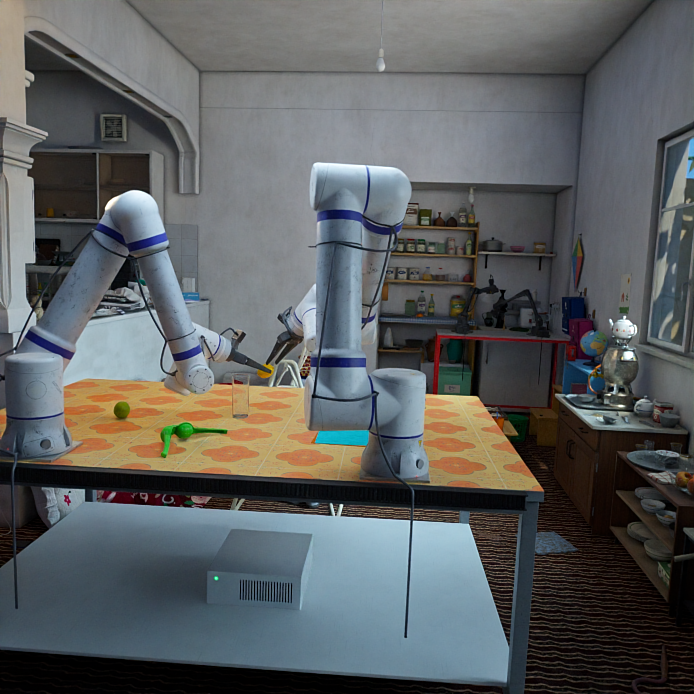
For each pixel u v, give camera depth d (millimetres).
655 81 4194
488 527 3626
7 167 3196
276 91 6200
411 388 1787
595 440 3524
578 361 5044
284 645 2041
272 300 6459
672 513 3023
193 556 2633
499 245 6631
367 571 2557
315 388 1734
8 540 3244
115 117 6342
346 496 1766
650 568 2991
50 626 2098
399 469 1808
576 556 3291
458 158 6122
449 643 2083
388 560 2660
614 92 5046
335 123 6190
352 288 1788
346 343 1777
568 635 2569
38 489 3350
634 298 4405
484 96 6027
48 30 3629
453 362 6766
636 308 4359
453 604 2327
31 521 3486
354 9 4609
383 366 7092
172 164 6386
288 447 2095
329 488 1765
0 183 3186
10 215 3240
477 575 2555
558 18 4636
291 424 2395
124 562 2559
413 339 7007
